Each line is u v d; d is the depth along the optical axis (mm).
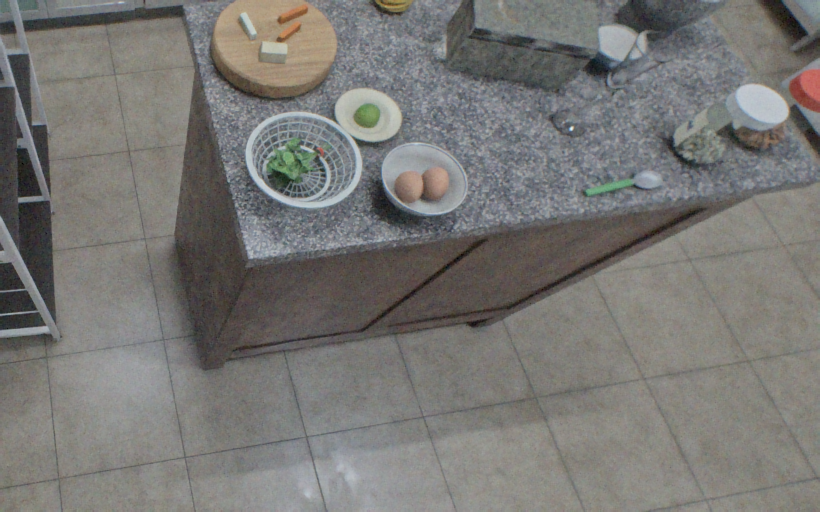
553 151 861
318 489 1448
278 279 951
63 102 1909
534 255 1068
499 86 909
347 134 800
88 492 1429
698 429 1536
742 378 1596
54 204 1754
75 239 1709
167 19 2071
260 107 878
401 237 796
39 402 1514
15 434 1480
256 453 1479
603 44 934
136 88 1942
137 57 1996
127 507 1418
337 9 965
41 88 1930
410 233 799
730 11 2169
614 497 1461
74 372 1549
